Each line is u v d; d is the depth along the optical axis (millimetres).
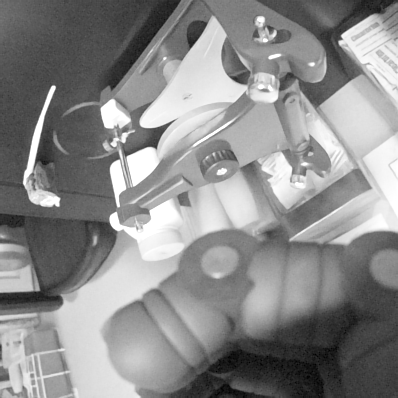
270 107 142
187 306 53
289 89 124
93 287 800
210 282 55
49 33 176
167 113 208
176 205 321
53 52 191
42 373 831
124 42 209
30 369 906
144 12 191
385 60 224
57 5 160
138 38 211
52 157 295
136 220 185
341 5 230
